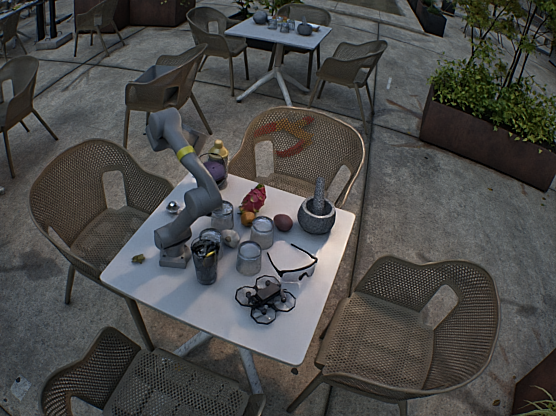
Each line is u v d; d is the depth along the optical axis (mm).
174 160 2929
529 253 2558
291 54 4896
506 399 1658
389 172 3104
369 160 3198
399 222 2669
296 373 1783
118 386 1188
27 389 1446
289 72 4406
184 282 1226
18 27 6168
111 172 2754
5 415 1287
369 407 1661
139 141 3081
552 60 8939
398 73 4898
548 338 1962
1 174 2608
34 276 1972
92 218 1764
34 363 1569
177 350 1696
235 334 1109
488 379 1768
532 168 3147
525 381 1598
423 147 3483
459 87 3183
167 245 1204
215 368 1758
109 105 3510
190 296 1189
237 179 1638
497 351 1908
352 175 1943
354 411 1643
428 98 3664
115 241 1695
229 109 3591
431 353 1417
